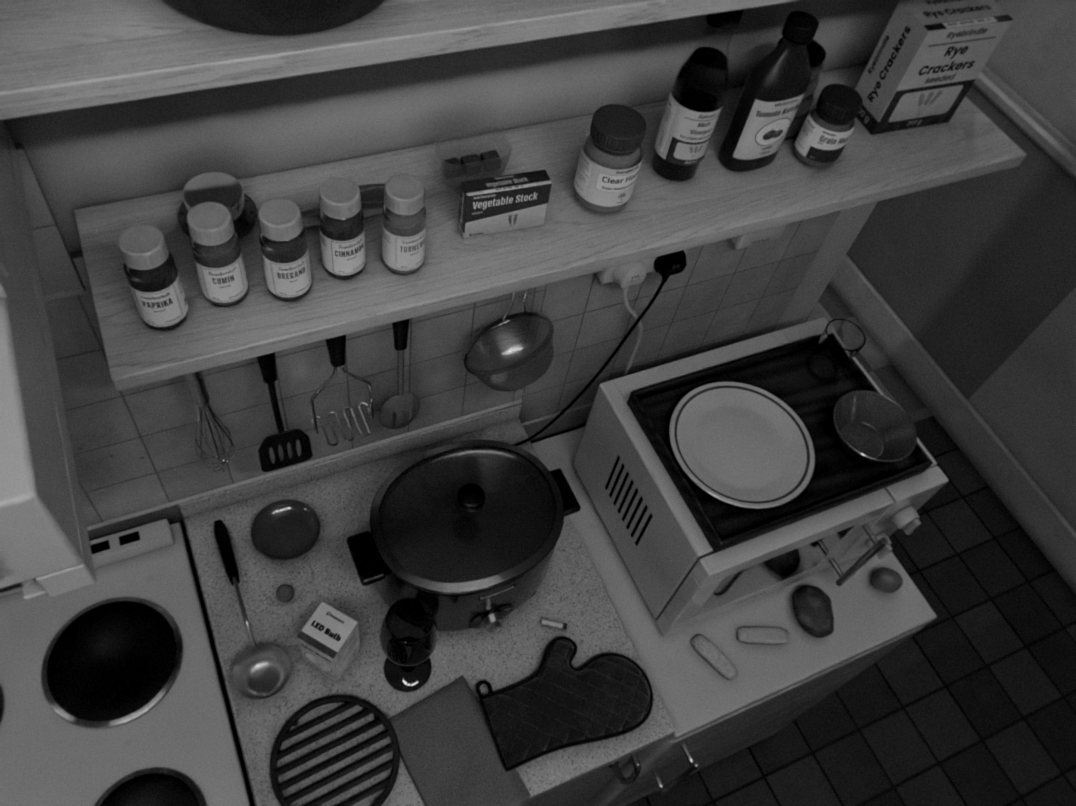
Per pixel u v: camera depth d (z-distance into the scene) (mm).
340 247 843
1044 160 2333
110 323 818
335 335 864
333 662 1223
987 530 2685
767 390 1430
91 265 855
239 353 827
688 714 1390
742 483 1312
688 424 1358
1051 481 2582
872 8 1151
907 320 2930
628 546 1476
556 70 1014
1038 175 2360
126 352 802
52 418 600
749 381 1437
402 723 1276
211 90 856
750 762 2195
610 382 1409
